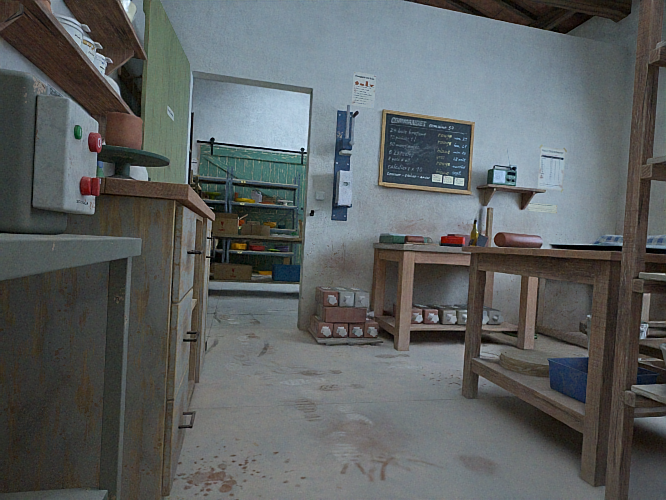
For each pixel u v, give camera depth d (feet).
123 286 2.897
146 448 3.455
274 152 26.295
